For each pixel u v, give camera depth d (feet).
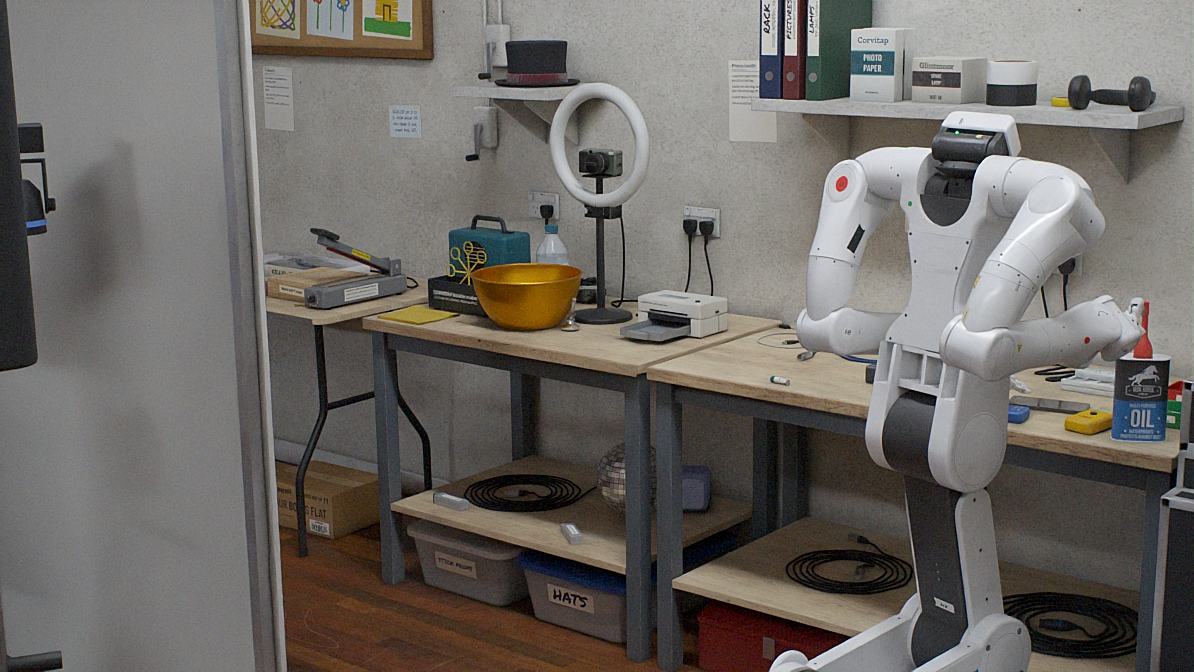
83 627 11.246
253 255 9.375
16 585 11.725
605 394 15.746
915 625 9.936
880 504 13.984
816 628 12.601
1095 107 11.764
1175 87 11.785
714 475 15.072
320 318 14.935
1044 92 12.418
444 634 13.933
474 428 16.970
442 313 14.610
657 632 13.123
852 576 12.942
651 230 15.045
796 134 13.878
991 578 9.678
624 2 14.790
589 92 14.008
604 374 13.070
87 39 10.034
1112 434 10.505
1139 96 11.245
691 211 14.681
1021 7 12.417
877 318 9.929
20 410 11.278
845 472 14.154
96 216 10.299
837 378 12.184
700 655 13.118
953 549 9.512
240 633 10.092
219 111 9.345
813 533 13.947
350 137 17.401
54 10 10.203
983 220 8.990
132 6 9.691
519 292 13.670
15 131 6.742
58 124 10.390
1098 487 12.693
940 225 9.256
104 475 10.752
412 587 15.018
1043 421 10.947
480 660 13.393
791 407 11.976
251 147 9.223
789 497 14.290
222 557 10.074
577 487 15.255
